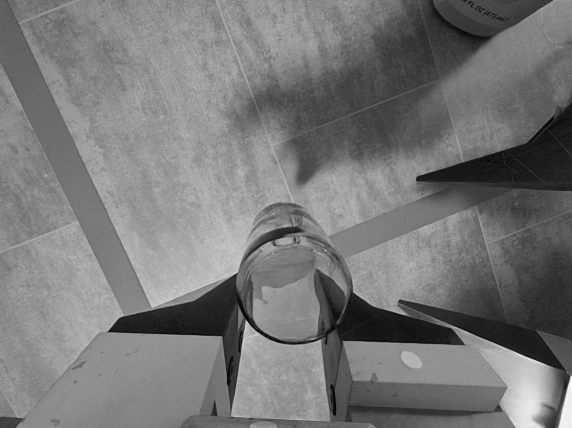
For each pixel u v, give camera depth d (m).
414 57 0.203
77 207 0.204
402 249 0.222
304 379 0.233
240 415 0.235
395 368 0.060
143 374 0.058
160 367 0.059
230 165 0.206
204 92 0.198
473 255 0.226
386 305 0.228
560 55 0.208
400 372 0.059
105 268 0.211
